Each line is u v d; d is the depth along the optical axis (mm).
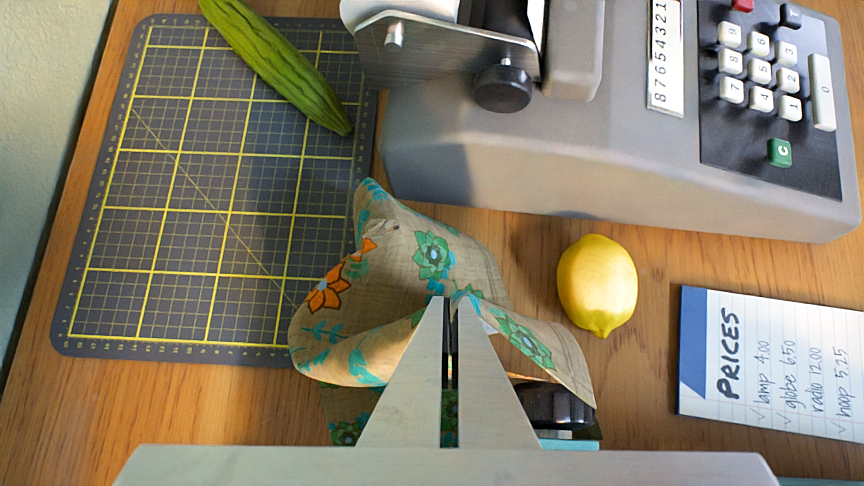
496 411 153
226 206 452
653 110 354
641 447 391
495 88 316
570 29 336
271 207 451
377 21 315
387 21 314
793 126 386
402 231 346
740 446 390
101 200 456
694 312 413
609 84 351
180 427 402
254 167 463
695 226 415
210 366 415
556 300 426
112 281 434
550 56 332
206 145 471
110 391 411
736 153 364
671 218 407
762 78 373
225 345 417
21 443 400
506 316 221
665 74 364
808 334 407
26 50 455
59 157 496
